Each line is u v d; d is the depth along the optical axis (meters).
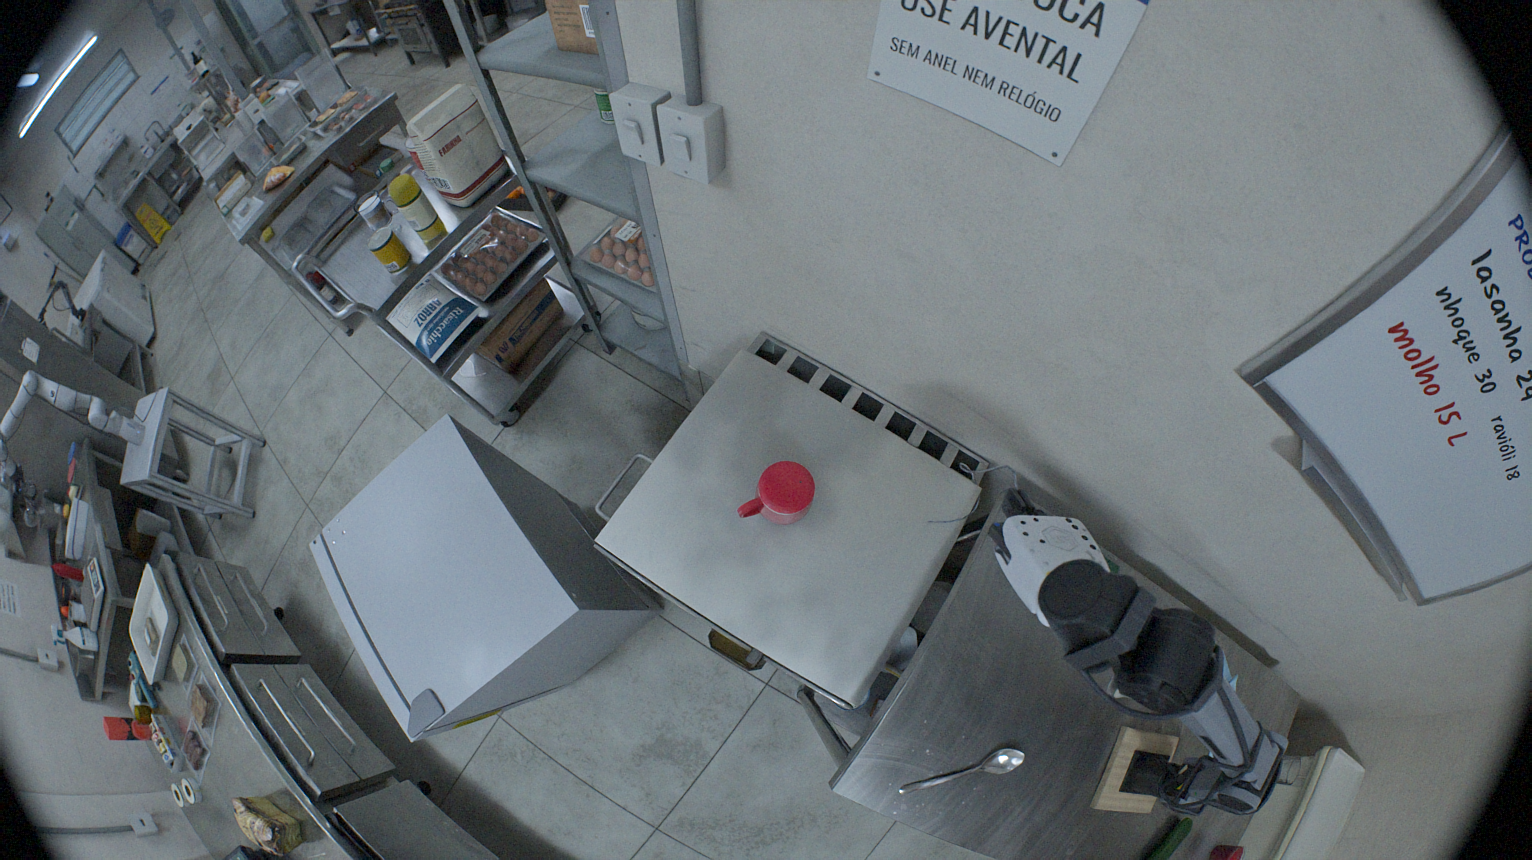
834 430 0.896
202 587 0.941
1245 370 0.372
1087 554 0.409
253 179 1.257
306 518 1.628
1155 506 0.677
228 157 1.359
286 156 1.225
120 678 0.696
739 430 0.895
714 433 0.892
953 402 0.824
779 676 1.500
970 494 0.858
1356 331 0.225
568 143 1.028
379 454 1.734
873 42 0.361
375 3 3.169
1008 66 0.311
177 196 2.462
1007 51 0.298
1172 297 0.393
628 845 1.279
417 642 0.726
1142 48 0.220
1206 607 0.786
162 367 1.931
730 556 0.820
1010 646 0.663
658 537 0.829
